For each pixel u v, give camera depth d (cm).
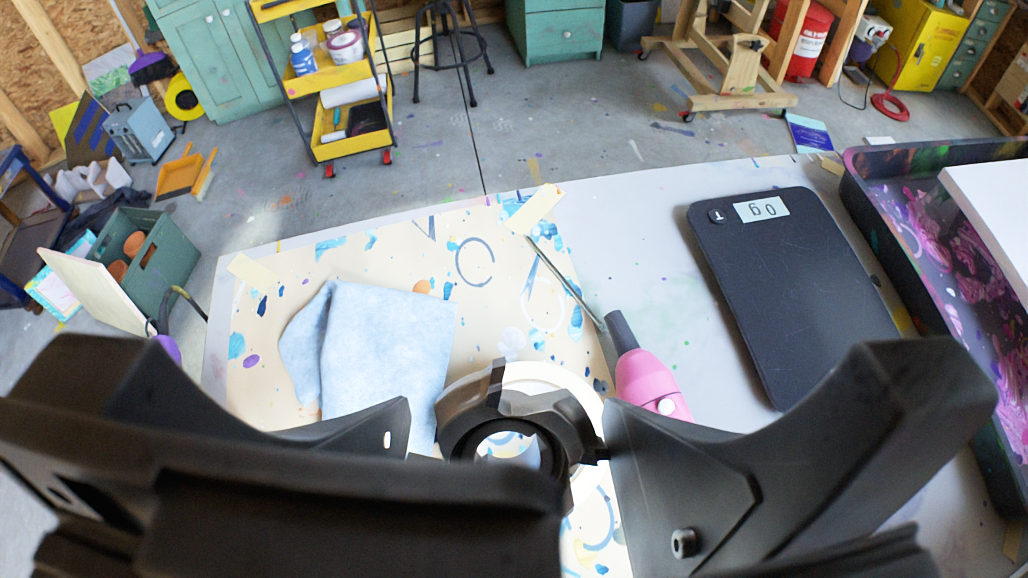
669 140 174.0
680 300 39.6
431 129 182.8
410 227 45.1
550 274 41.6
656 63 204.0
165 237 136.4
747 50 151.9
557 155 171.0
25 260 151.6
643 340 37.9
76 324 143.5
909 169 46.1
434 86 199.3
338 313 36.8
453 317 39.0
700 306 39.2
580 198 46.0
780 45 179.9
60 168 207.0
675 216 44.5
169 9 139.2
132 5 167.5
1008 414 29.8
